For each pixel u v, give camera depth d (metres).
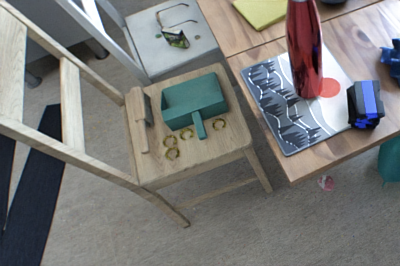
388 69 0.713
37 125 1.571
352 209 1.346
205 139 0.981
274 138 0.634
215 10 0.815
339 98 0.672
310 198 1.371
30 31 0.753
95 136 1.534
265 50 0.745
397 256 1.254
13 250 1.273
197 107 0.961
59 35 1.544
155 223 1.328
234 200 1.371
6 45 0.649
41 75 1.729
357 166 1.438
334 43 0.753
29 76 1.641
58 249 1.281
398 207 1.347
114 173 0.826
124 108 1.067
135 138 0.987
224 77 1.095
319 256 1.259
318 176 1.418
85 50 1.811
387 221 1.320
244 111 1.587
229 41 0.761
